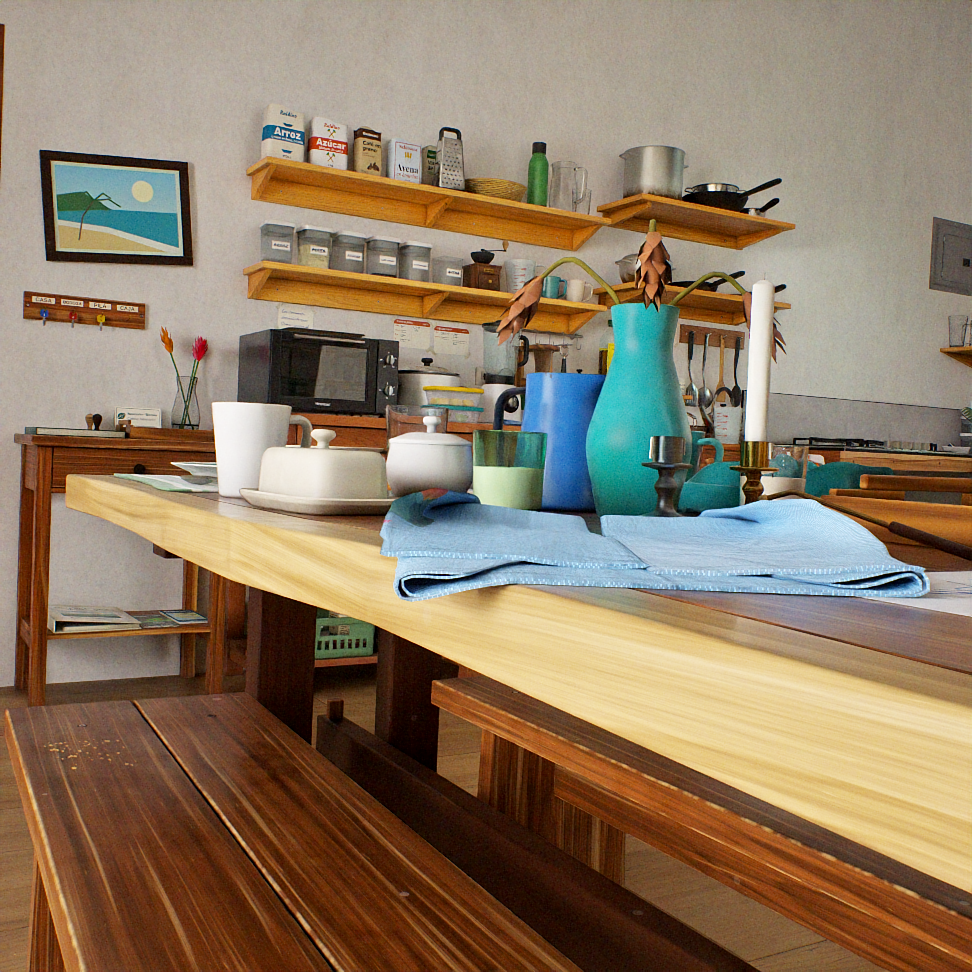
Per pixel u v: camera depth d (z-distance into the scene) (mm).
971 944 865
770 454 976
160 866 898
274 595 1586
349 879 888
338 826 1010
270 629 1585
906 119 5321
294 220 3758
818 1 4976
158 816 1016
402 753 1537
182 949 754
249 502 1013
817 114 5011
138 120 3476
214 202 3614
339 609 701
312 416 3258
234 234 3654
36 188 3333
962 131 5541
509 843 1218
